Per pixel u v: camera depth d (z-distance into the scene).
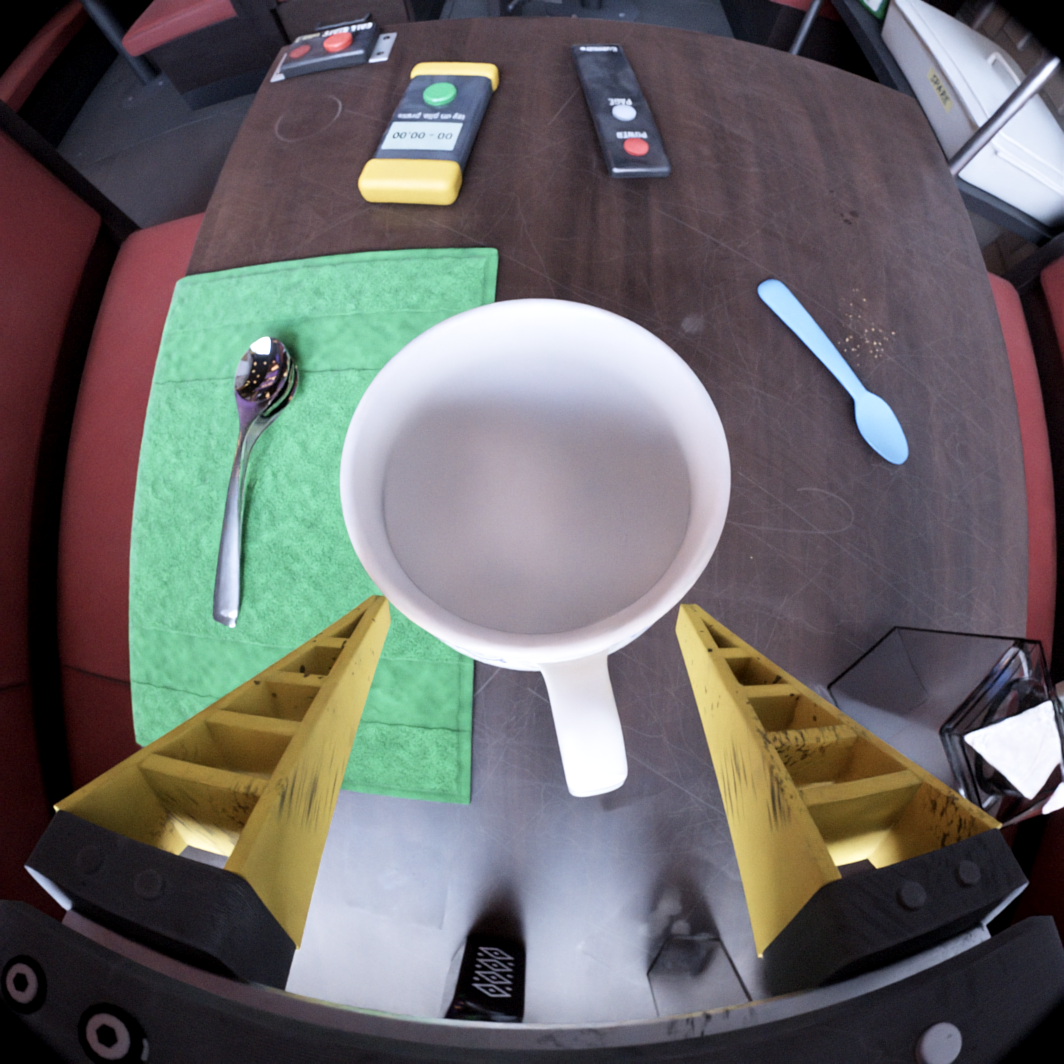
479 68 0.315
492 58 0.346
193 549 0.314
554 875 0.301
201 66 0.982
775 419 0.319
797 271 0.327
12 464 0.479
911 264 0.327
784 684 0.095
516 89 0.342
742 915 0.295
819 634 0.309
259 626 0.310
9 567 0.482
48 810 0.496
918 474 0.315
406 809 0.305
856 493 0.315
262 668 0.308
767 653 0.309
